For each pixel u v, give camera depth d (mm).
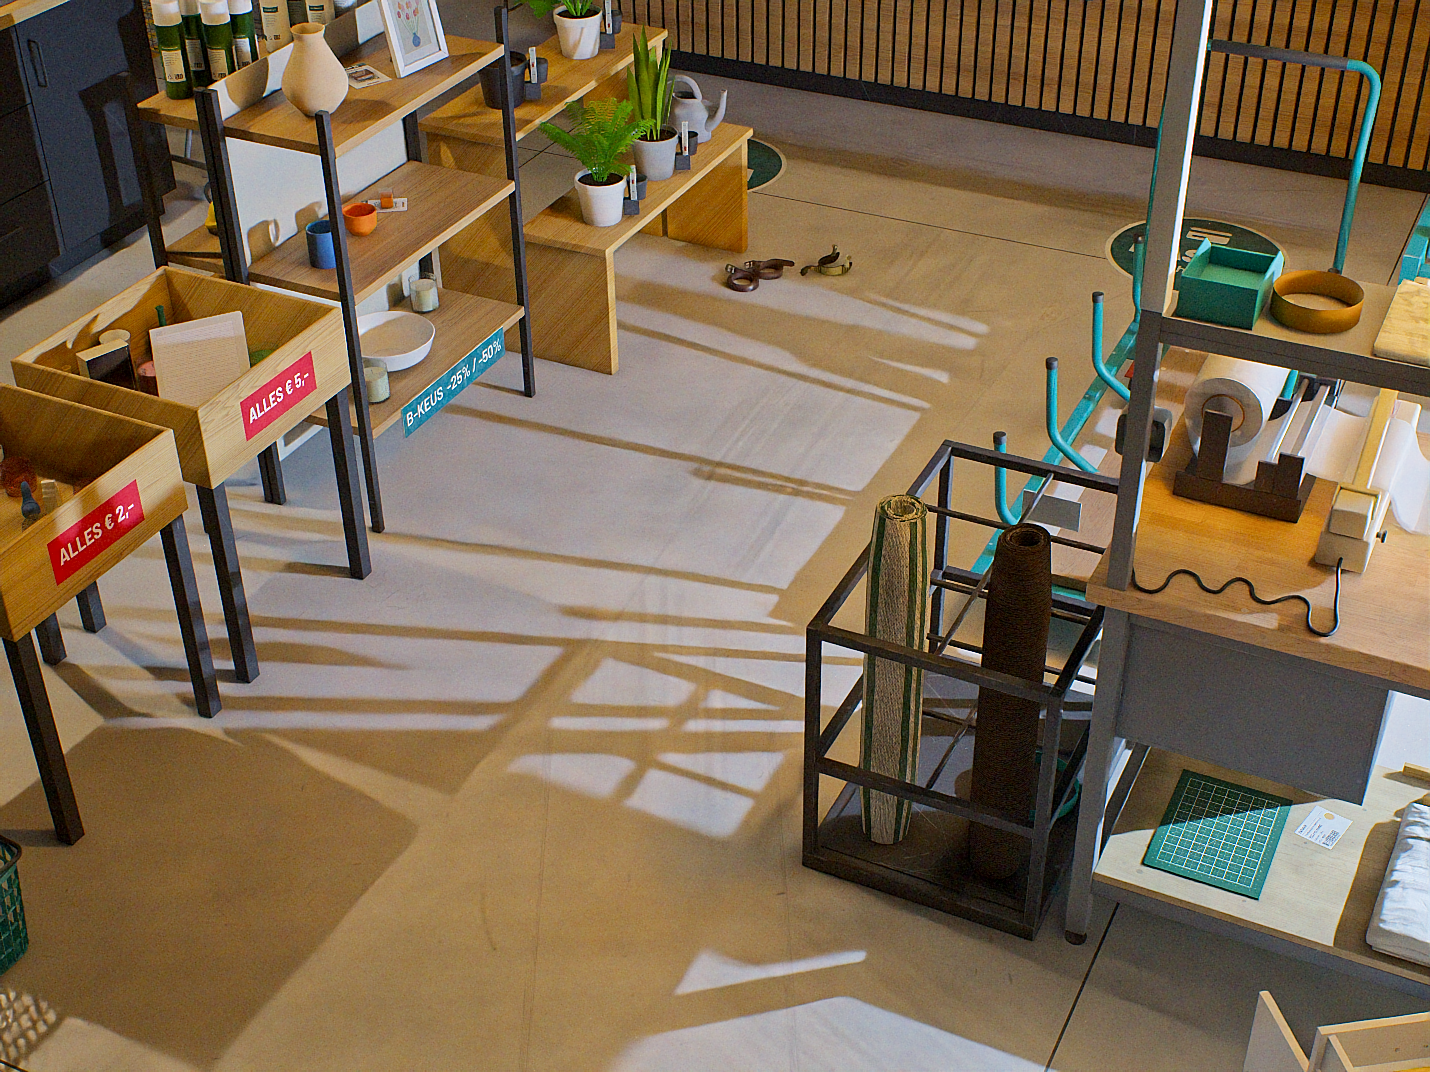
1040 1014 3614
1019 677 3541
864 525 4985
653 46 6062
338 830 4053
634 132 5797
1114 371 5277
